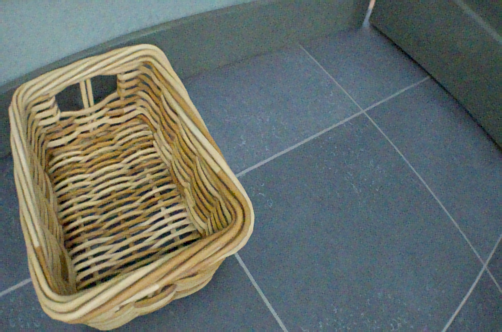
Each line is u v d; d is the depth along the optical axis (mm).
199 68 711
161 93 532
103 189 532
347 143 675
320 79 776
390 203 608
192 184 493
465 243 582
